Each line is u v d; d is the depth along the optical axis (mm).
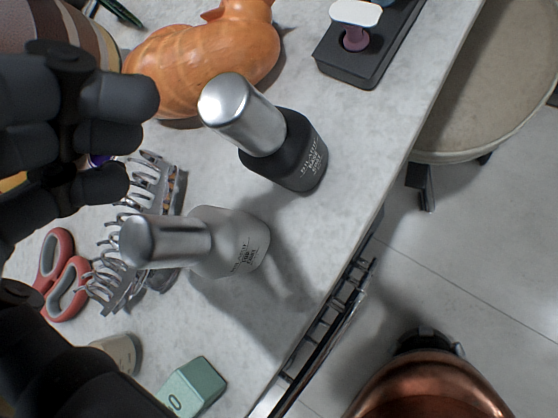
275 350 144
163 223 90
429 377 526
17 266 254
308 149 113
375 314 820
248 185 159
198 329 163
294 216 148
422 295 776
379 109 136
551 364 634
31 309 56
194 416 133
